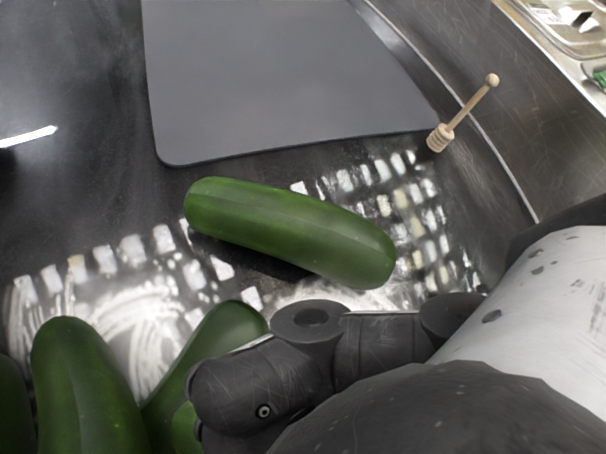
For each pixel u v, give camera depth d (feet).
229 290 0.706
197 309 0.672
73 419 0.326
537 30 0.911
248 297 0.710
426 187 0.971
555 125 0.889
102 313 0.610
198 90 0.890
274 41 1.066
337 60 1.102
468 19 1.018
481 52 1.038
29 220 0.632
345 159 0.931
